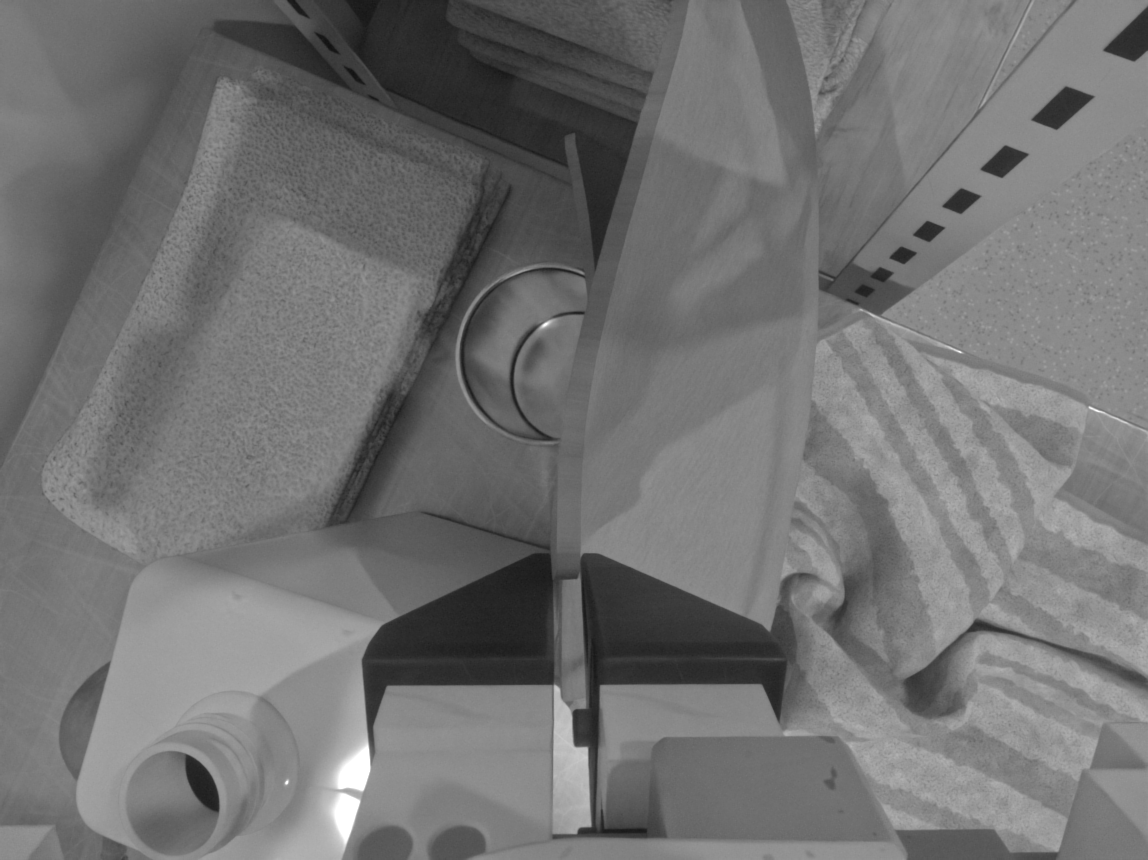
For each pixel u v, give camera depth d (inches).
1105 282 44.49
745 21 7.43
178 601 6.94
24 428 15.38
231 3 16.61
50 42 13.37
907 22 17.82
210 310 13.99
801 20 14.47
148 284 14.36
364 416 13.38
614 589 5.15
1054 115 8.44
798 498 12.99
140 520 13.81
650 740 3.55
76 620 15.03
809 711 11.28
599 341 5.03
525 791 3.43
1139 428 12.36
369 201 13.57
